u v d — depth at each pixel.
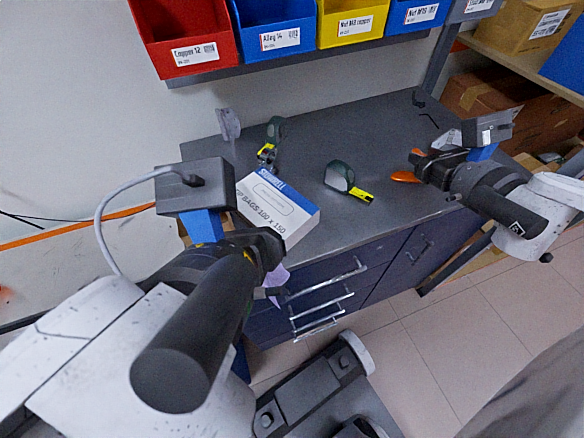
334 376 1.002
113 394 0.114
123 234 0.750
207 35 0.409
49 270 0.687
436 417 1.073
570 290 1.371
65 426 0.111
